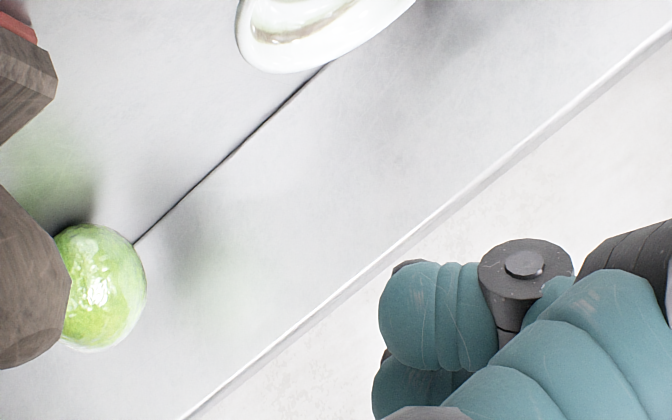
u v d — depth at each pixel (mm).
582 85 365
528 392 80
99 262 387
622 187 374
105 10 295
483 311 130
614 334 83
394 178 401
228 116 408
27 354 250
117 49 317
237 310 435
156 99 360
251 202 433
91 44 306
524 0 377
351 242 409
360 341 425
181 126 390
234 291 436
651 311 84
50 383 486
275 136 429
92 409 473
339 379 429
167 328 453
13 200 259
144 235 462
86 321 385
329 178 415
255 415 449
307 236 419
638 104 372
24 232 249
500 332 130
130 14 304
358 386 425
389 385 147
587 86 364
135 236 460
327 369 432
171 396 450
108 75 327
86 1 286
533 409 79
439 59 393
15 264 243
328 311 423
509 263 132
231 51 362
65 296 256
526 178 392
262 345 428
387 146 403
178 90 364
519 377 82
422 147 395
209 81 372
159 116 372
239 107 407
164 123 380
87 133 352
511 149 378
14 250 245
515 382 81
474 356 132
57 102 323
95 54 312
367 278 412
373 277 417
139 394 459
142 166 401
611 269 90
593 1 364
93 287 383
